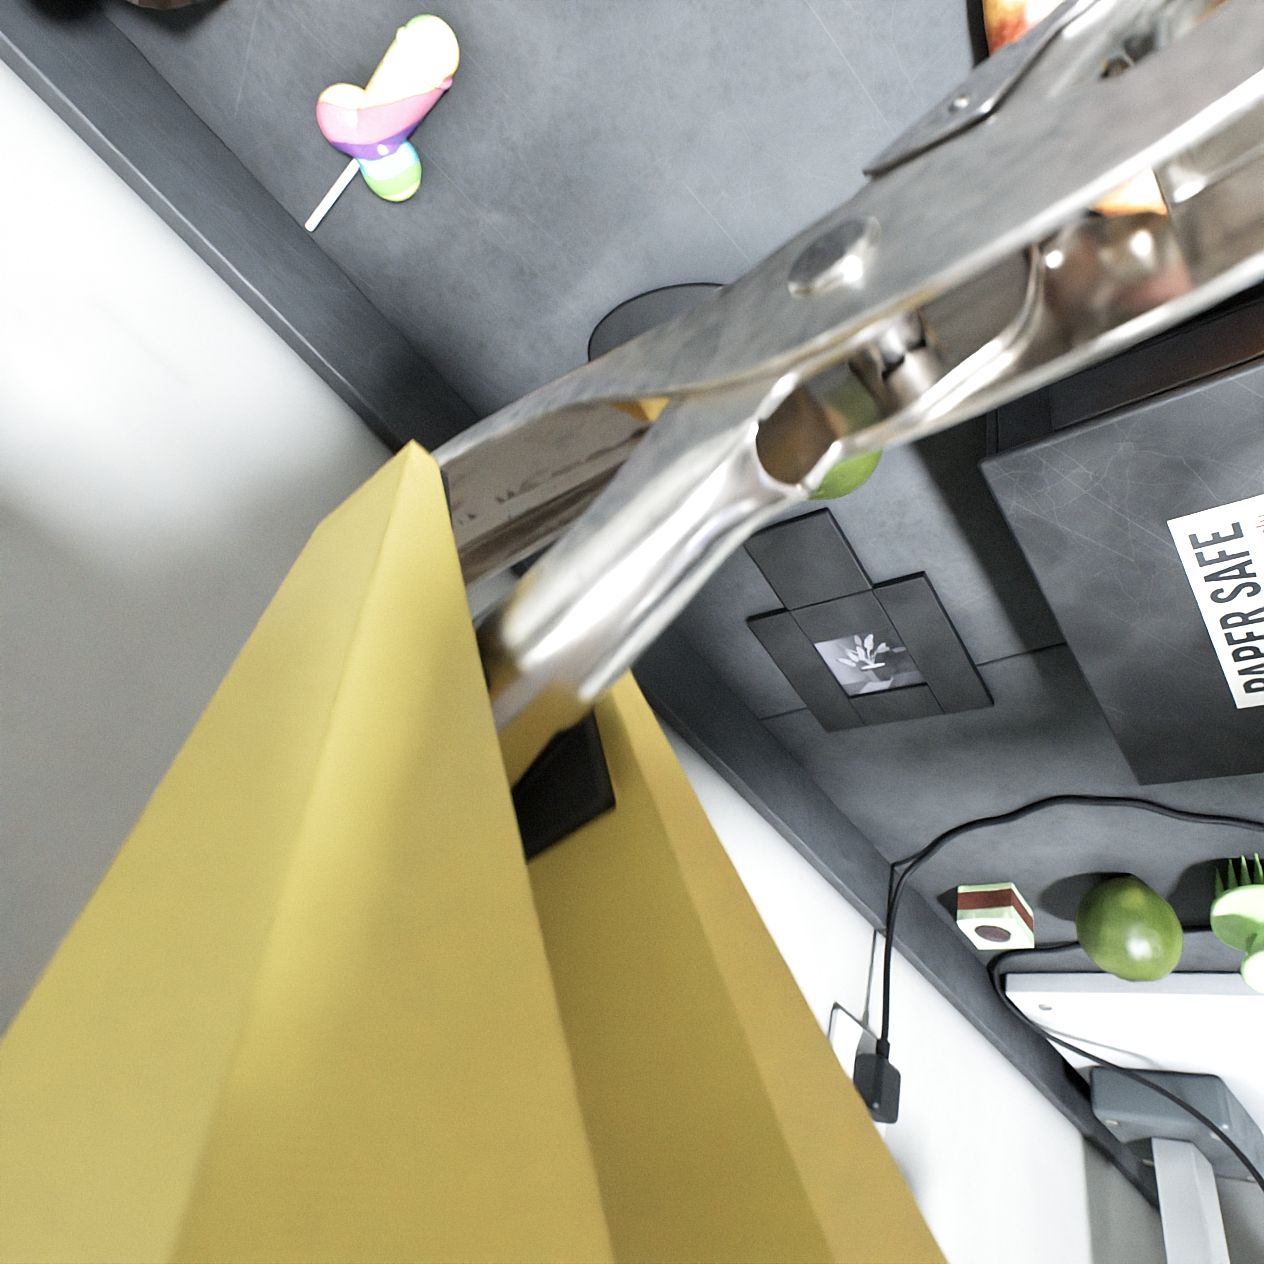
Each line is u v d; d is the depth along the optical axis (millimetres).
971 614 493
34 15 364
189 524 365
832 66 317
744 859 595
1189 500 331
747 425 58
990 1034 780
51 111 373
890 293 53
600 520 63
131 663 331
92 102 371
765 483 61
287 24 368
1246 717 402
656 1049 53
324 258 446
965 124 63
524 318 440
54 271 353
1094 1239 850
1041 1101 853
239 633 368
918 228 56
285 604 63
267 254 418
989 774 595
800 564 498
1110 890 615
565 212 391
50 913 288
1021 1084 829
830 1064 58
